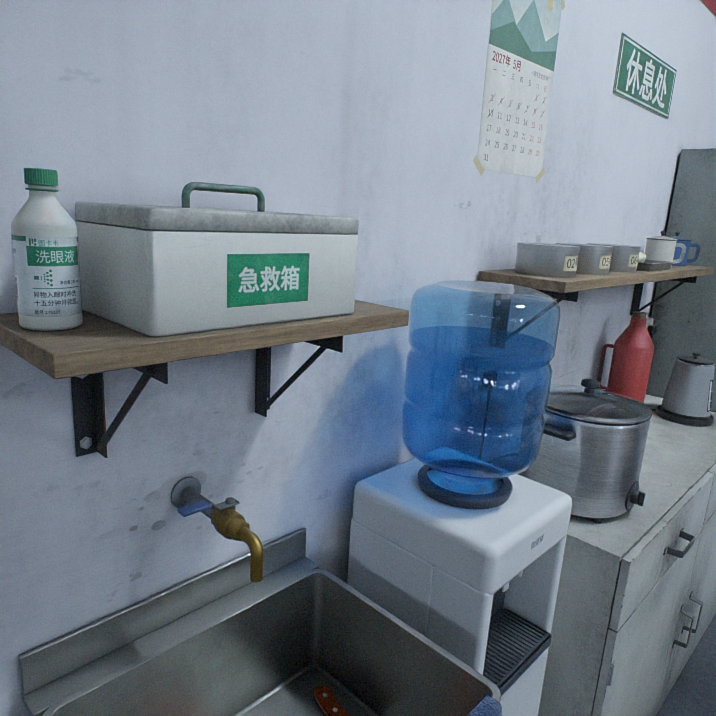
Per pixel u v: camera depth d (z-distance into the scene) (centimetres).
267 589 102.5
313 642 111.9
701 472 161.2
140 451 84.0
